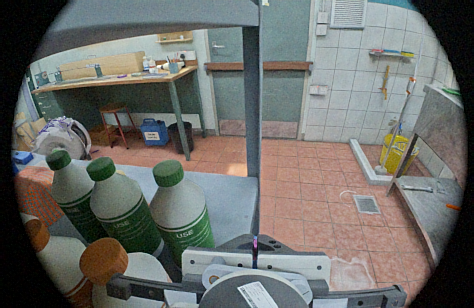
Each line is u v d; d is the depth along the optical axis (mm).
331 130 2160
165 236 242
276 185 1685
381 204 1432
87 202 283
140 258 168
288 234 1284
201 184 475
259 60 313
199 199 244
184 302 96
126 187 254
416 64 1619
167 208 223
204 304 77
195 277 111
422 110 1081
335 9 1543
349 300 97
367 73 1774
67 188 261
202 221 251
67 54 2236
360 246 1166
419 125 1110
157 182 217
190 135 2109
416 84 1712
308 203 1498
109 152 2280
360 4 1475
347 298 97
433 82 1633
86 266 124
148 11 51
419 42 1509
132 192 258
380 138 2089
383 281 965
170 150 2249
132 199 254
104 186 237
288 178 1752
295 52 1816
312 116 2117
